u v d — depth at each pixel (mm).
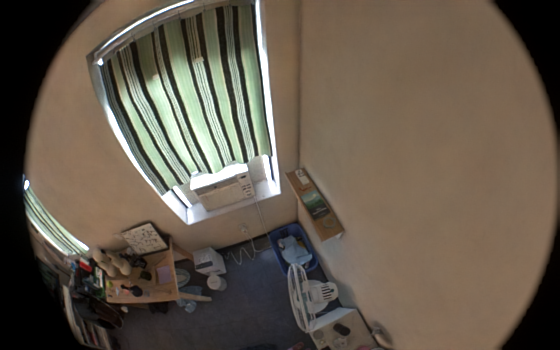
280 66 723
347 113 580
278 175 1330
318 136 863
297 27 587
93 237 758
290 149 1174
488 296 125
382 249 611
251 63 726
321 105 726
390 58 311
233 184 1269
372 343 769
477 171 201
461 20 79
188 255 1491
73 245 544
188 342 1040
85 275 619
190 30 468
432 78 234
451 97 211
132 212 894
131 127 618
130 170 703
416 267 429
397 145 417
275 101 864
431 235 360
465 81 161
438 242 335
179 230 1284
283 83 801
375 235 641
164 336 994
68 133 266
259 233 1917
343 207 851
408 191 423
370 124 492
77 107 253
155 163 843
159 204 987
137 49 363
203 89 739
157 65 505
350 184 725
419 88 280
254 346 1128
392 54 298
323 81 635
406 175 416
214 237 1597
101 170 564
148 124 642
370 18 282
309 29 540
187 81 612
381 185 535
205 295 1503
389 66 328
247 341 1185
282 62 710
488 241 173
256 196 1479
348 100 545
